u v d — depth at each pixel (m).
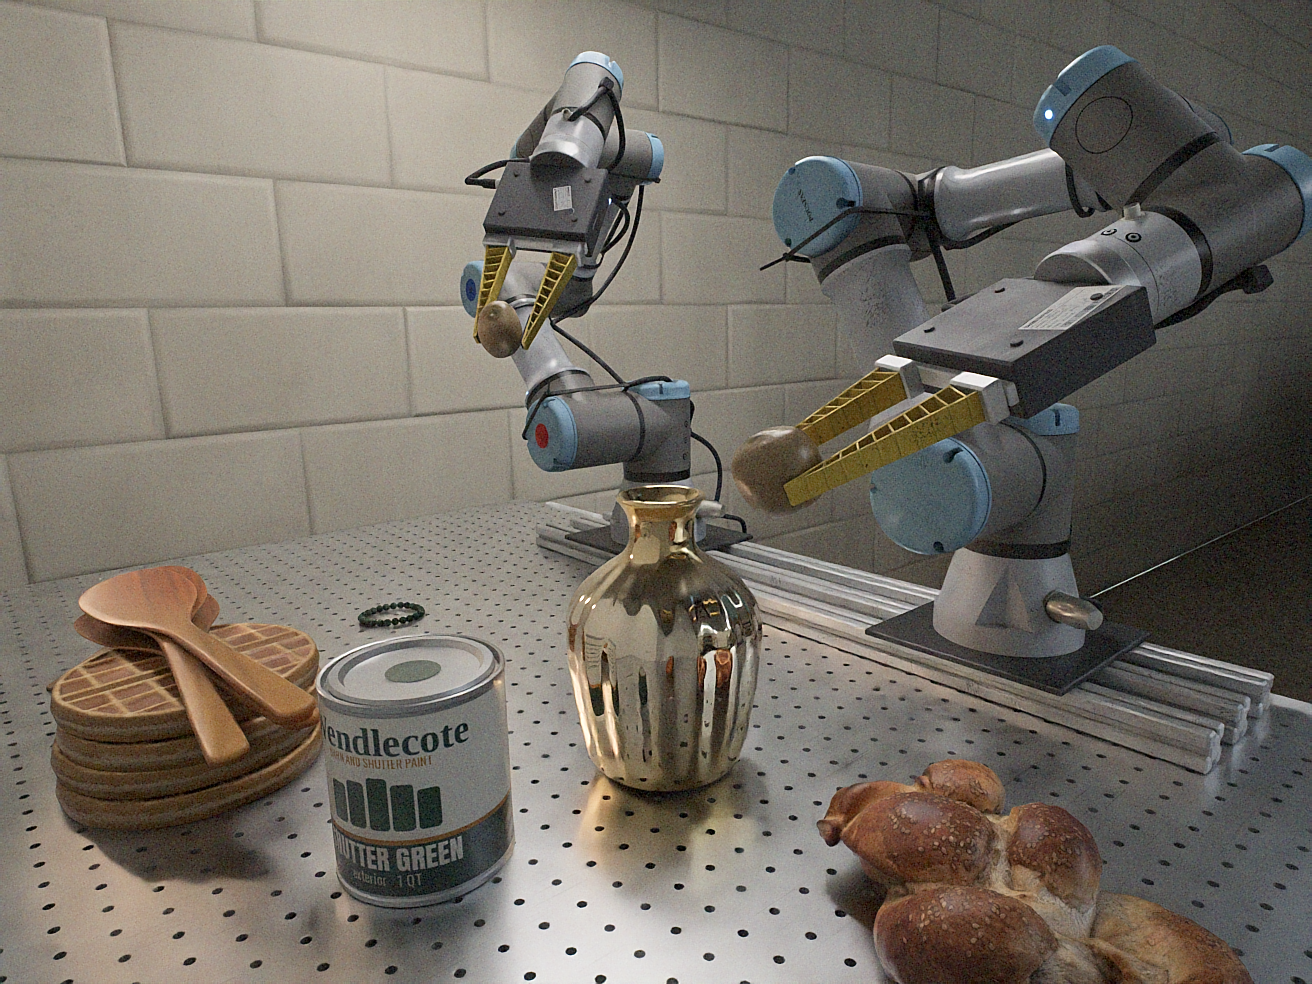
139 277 1.268
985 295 0.509
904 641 0.746
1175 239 0.457
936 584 2.784
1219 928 0.443
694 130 1.876
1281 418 4.777
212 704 0.549
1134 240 0.458
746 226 2.017
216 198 1.316
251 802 0.578
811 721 0.678
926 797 0.442
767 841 0.524
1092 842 0.412
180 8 1.249
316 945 0.443
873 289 0.646
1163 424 3.749
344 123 1.416
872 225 0.646
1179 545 4.093
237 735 0.516
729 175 1.962
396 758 0.452
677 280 1.911
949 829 0.418
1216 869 0.490
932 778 0.485
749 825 0.541
